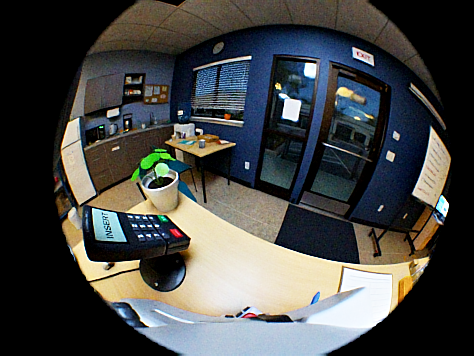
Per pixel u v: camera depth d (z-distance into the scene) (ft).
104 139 3.034
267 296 0.425
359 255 2.763
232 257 0.664
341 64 2.874
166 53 5.093
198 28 3.211
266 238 3.945
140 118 5.957
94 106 1.812
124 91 3.554
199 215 0.955
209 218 0.949
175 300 0.280
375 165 3.529
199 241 0.725
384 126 2.859
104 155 3.111
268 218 4.895
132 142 4.806
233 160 6.741
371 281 0.298
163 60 5.309
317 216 5.104
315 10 1.363
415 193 1.498
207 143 5.408
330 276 0.499
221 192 6.104
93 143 2.300
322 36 2.562
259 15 2.500
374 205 3.855
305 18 2.090
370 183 3.798
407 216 2.516
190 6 1.296
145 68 4.411
